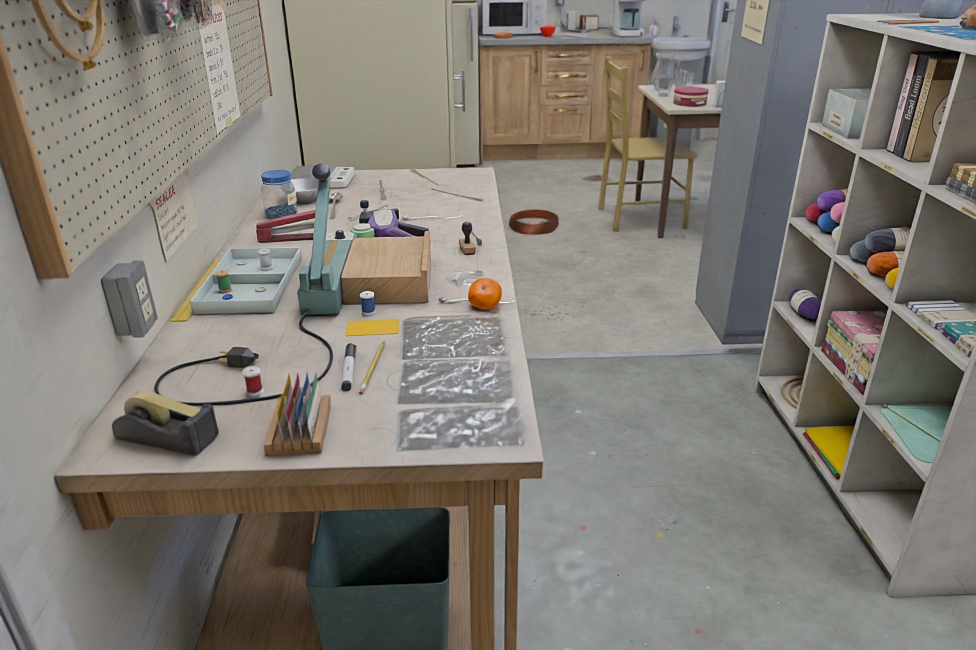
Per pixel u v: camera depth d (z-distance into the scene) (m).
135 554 1.286
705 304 3.343
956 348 1.693
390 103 2.618
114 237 1.237
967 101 1.658
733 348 3.117
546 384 2.880
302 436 1.071
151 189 1.295
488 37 5.258
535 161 5.689
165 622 1.406
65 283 1.080
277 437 1.072
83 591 1.110
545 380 2.906
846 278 2.226
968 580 1.927
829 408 2.455
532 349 3.123
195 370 1.281
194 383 1.243
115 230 1.156
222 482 1.051
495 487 1.113
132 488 1.050
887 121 2.003
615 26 5.349
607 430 2.611
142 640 1.306
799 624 1.875
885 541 2.021
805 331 2.427
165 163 1.360
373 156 2.706
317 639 1.519
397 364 1.293
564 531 2.172
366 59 2.545
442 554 1.528
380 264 1.530
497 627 1.874
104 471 1.041
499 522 2.208
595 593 1.968
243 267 1.669
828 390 2.420
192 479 1.046
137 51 1.253
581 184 5.161
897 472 2.170
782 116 2.686
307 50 2.524
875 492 2.197
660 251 4.068
